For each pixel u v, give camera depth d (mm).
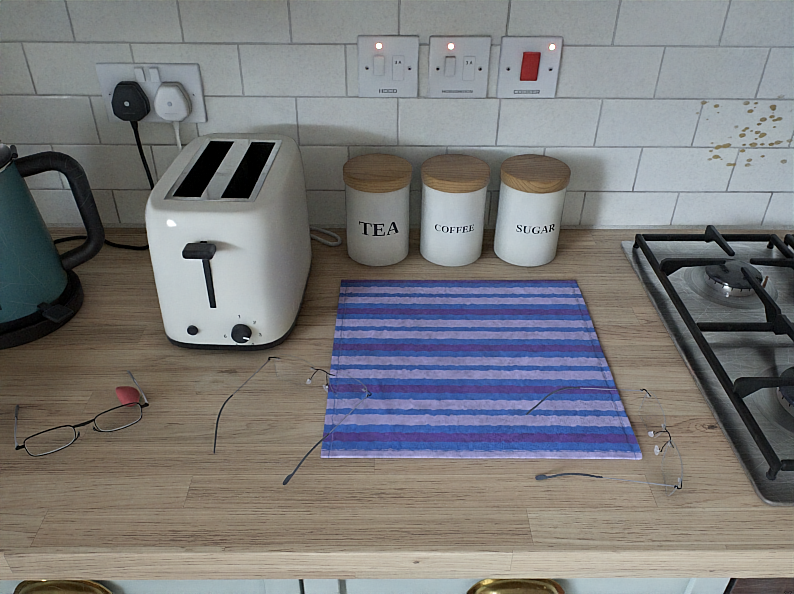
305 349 865
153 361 843
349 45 965
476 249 1028
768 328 869
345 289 971
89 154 1053
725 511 667
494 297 958
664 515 663
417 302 947
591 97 1010
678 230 1127
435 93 995
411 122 1029
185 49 966
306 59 975
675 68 988
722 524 655
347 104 1013
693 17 948
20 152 1050
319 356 854
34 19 941
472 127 1034
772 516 663
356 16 943
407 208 1002
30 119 1020
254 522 652
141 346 867
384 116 1023
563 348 867
